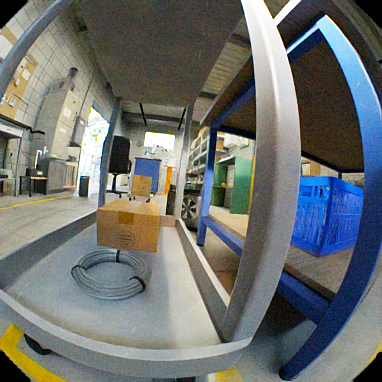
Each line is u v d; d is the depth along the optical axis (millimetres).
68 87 1570
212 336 160
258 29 106
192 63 412
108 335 127
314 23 108
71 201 1551
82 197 1979
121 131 6696
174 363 83
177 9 189
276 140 105
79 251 336
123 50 331
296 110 106
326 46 159
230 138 2921
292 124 105
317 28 110
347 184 297
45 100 1446
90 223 554
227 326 125
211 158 908
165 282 301
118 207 469
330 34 87
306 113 537
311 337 113
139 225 432
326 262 262
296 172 107
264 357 174
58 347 56
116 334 134
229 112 665
